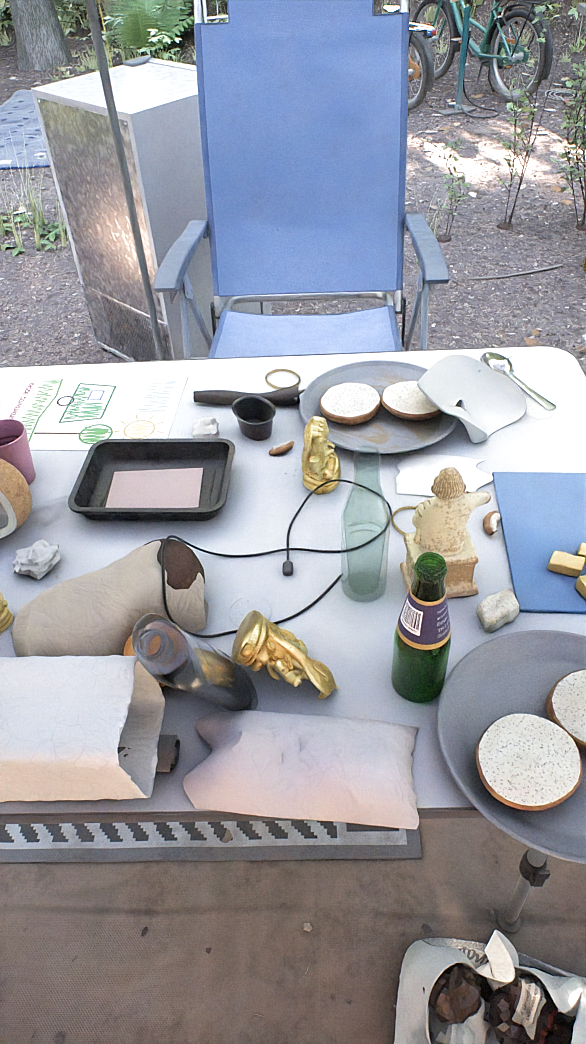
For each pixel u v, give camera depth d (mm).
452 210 3187
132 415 1183
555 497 984
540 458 1054
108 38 6111
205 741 746
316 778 673
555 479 1010
